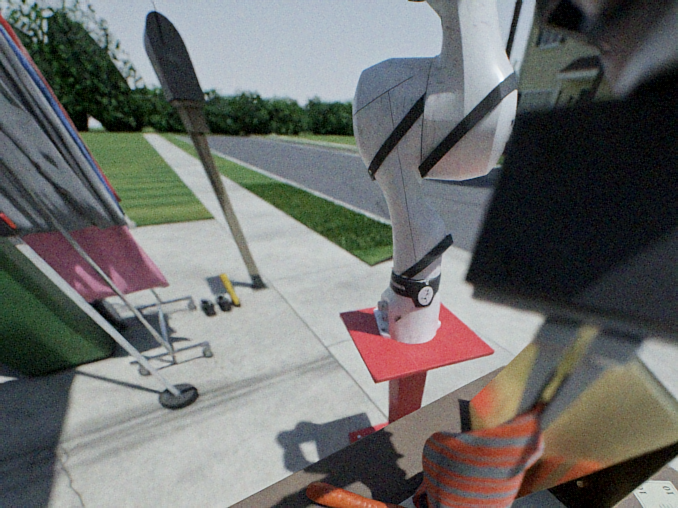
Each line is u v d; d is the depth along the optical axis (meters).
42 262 0.812
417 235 0.422
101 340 1.527
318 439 1.224
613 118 0.070
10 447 1.157
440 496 0.190
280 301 2.157
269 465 1.126
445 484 0.179
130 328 1.830
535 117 0.080
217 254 2.876
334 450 1.185
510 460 0.139
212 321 1.919
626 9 0.065
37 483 1.047
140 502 1.005
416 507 0.289
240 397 1.398
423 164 0.353
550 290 0.092
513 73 0.293
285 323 1.923
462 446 0.153
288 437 1.228
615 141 0.071
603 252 0.080
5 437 1.192
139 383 1.454
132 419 1.280
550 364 0.109
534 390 0.118
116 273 1.256
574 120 0.075
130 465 1.111
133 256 1.261
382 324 0.624
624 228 0.075
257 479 1.081
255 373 1.534
